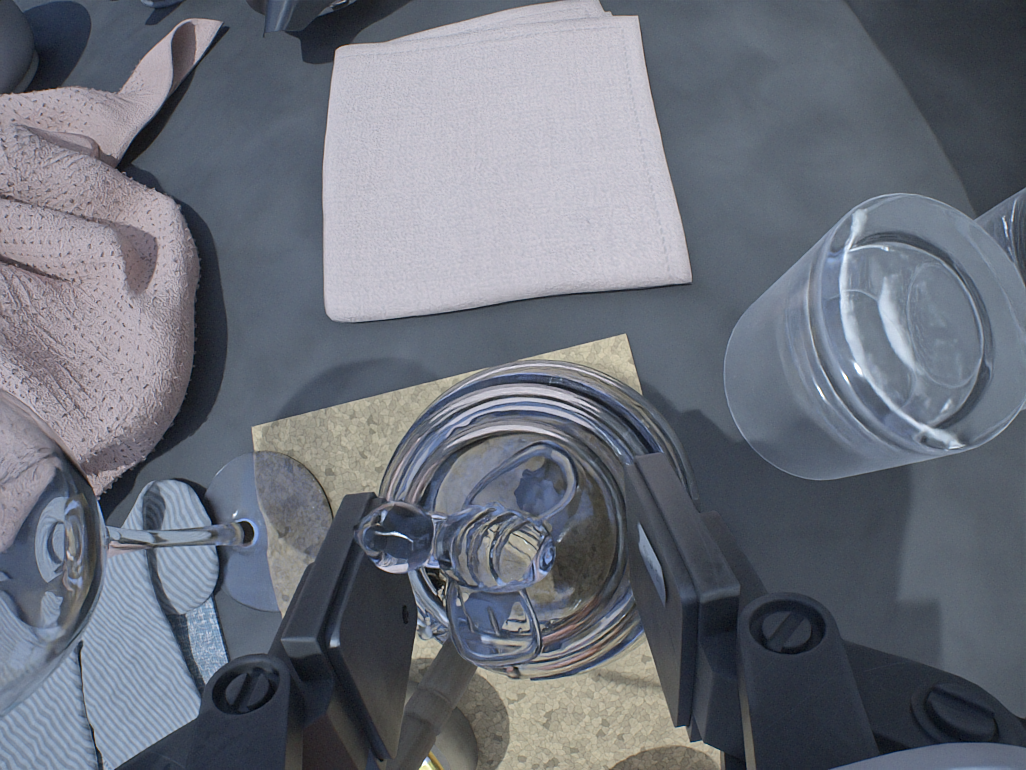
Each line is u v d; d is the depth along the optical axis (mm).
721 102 241
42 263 218
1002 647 174
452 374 230
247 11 302
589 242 223
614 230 221
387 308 231
